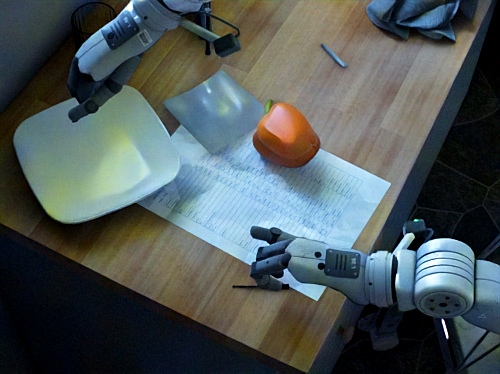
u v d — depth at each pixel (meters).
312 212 1.185
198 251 1.147
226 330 1.085
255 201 1.192
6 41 1.201
